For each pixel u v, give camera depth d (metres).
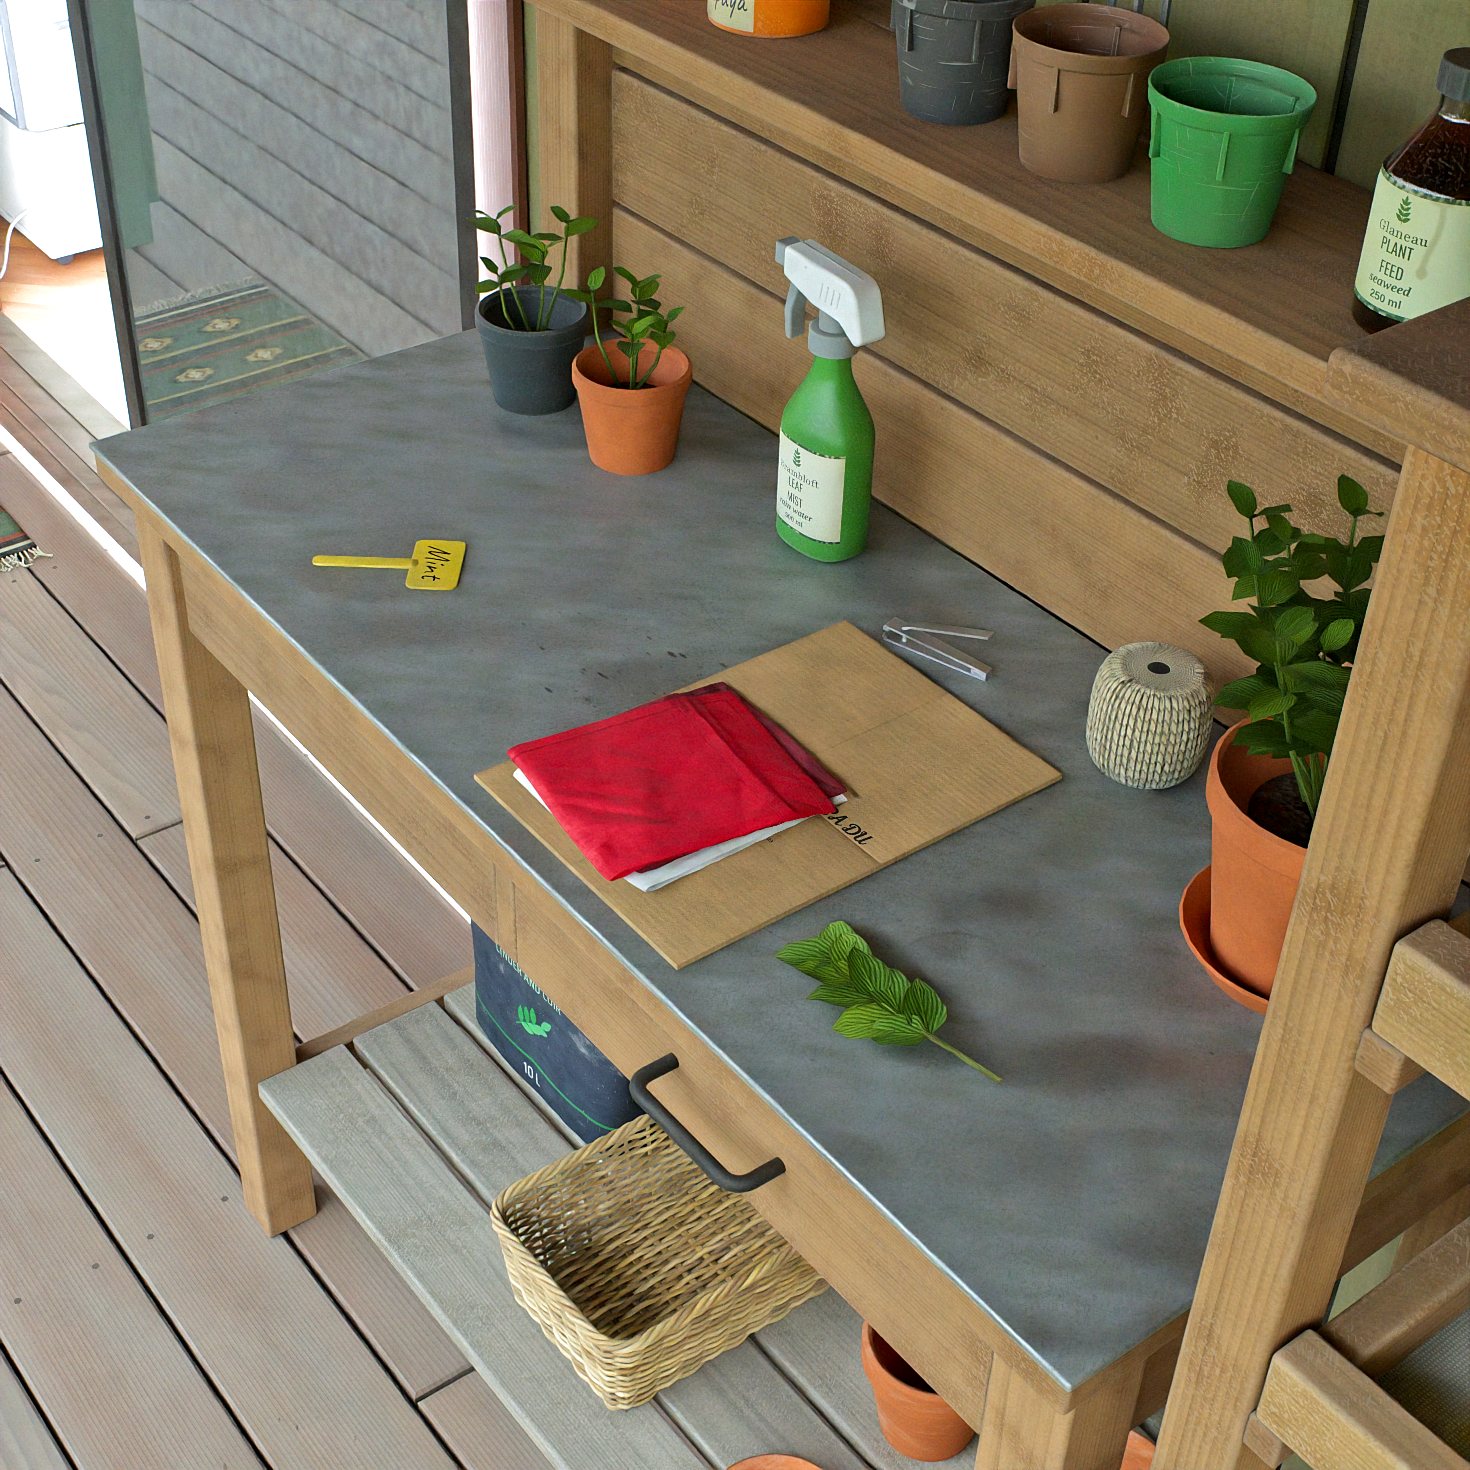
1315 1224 0.808
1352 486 1.115
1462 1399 0.867
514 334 1.631
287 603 1.462
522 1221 1.881
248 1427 1.959
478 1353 1.768
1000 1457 1.092
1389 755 0.684
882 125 1.216
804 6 1.320
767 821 1.261
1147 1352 1.015
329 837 2.634
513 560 1.515
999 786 1.318
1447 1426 0.856
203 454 1.621
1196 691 1.292
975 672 1.416
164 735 2.788
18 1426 1.949
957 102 1.208
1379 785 0.692
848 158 1.217
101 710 2.827
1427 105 1.125
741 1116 1.209
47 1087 2.286
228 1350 2.025
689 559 1.523
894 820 1.288
